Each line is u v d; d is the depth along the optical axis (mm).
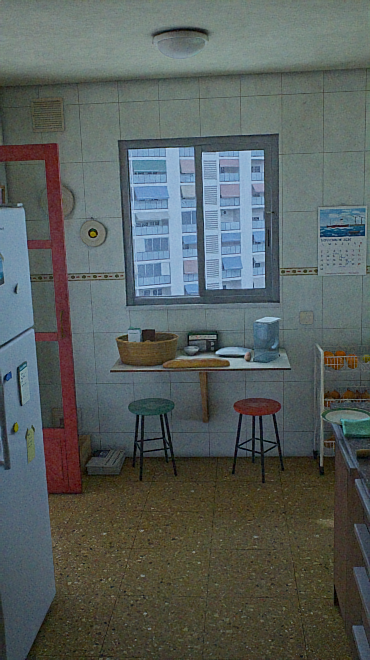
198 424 4418
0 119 4098
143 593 2930
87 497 3904
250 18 2712
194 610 2796
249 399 4201
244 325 4258
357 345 4227
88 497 3904
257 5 2532
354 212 4054
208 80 3974
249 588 2940
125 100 4035
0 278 2273
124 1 2422
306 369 4285
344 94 3930
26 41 2964
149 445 4476
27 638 2488
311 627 2660
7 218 2356
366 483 1896
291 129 3993
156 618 2752
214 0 2448
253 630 2654
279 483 4002
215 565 3133
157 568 3125
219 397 4369
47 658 2533
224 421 4400
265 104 3976
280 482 4016
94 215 4191
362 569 2050
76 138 4104
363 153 3989
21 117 4104
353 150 3990
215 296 4279
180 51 2900
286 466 4250
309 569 3072
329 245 4105
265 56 3459
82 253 4246
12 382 2377
